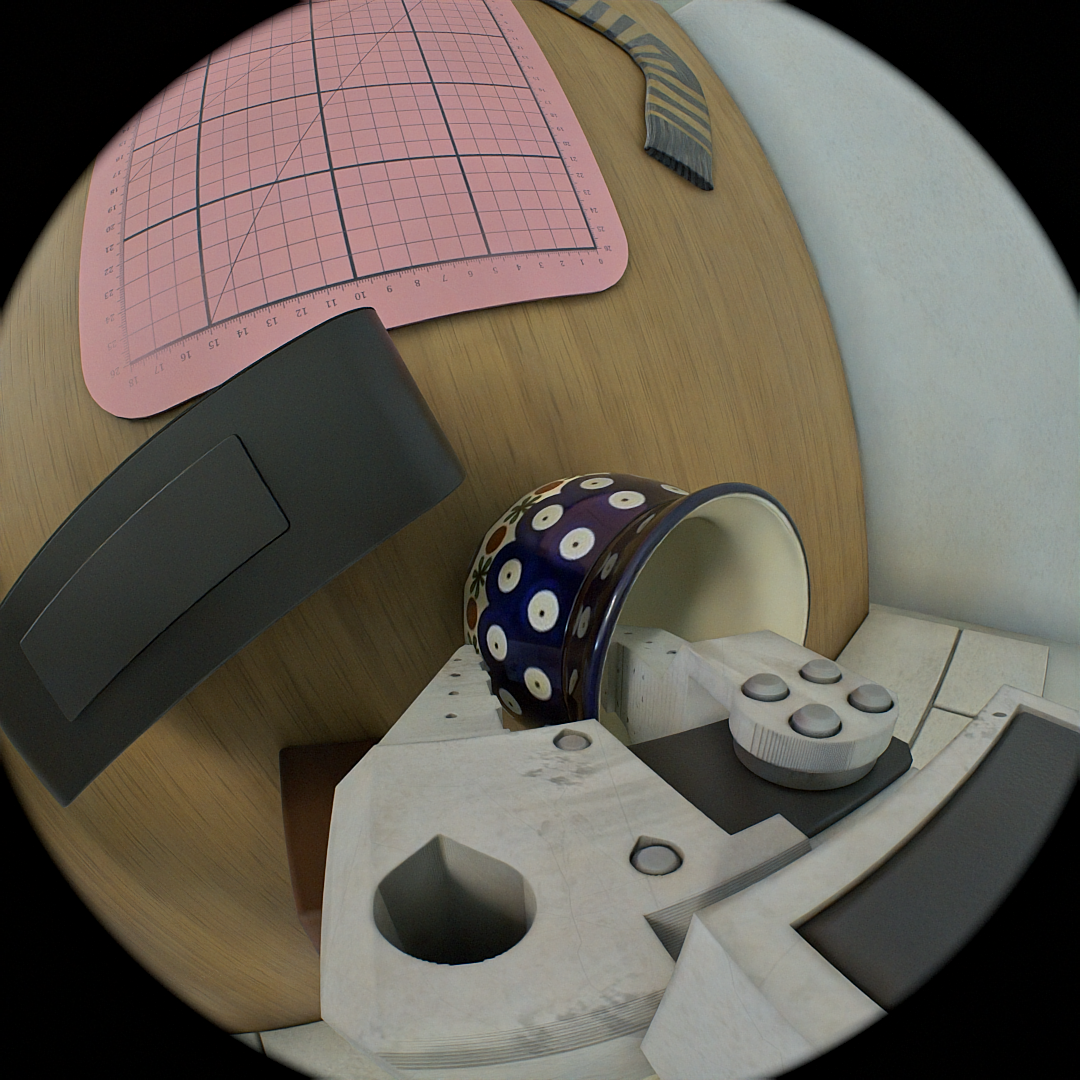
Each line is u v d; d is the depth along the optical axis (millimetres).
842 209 232
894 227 205
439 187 134
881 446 308
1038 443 175
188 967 95
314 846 86
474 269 146
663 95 177
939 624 285
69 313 75
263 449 64
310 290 120
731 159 218
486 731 64
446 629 159
